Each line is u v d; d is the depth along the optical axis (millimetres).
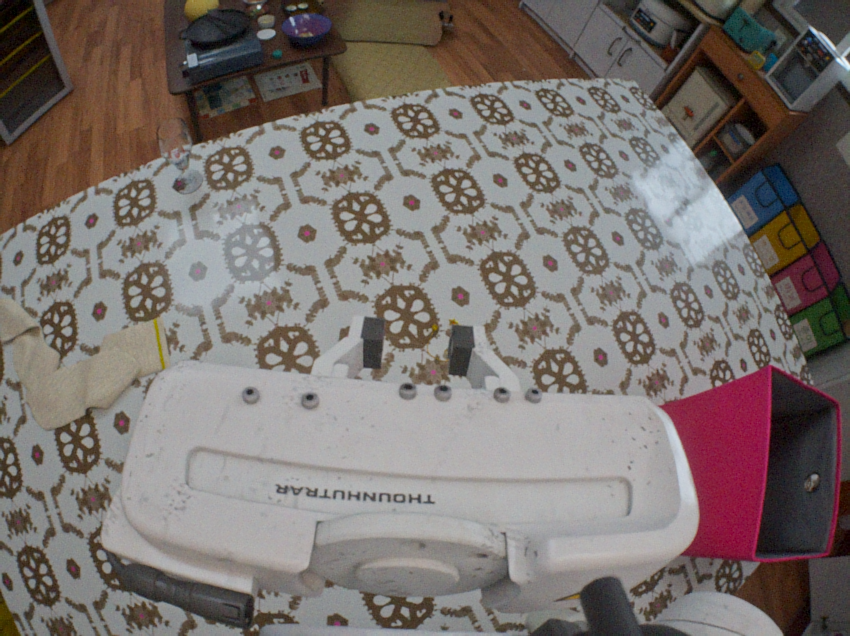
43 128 1440
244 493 117
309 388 149
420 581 116
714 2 1306
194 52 1240
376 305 691
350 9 1742
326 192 749
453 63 2016
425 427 141
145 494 106
